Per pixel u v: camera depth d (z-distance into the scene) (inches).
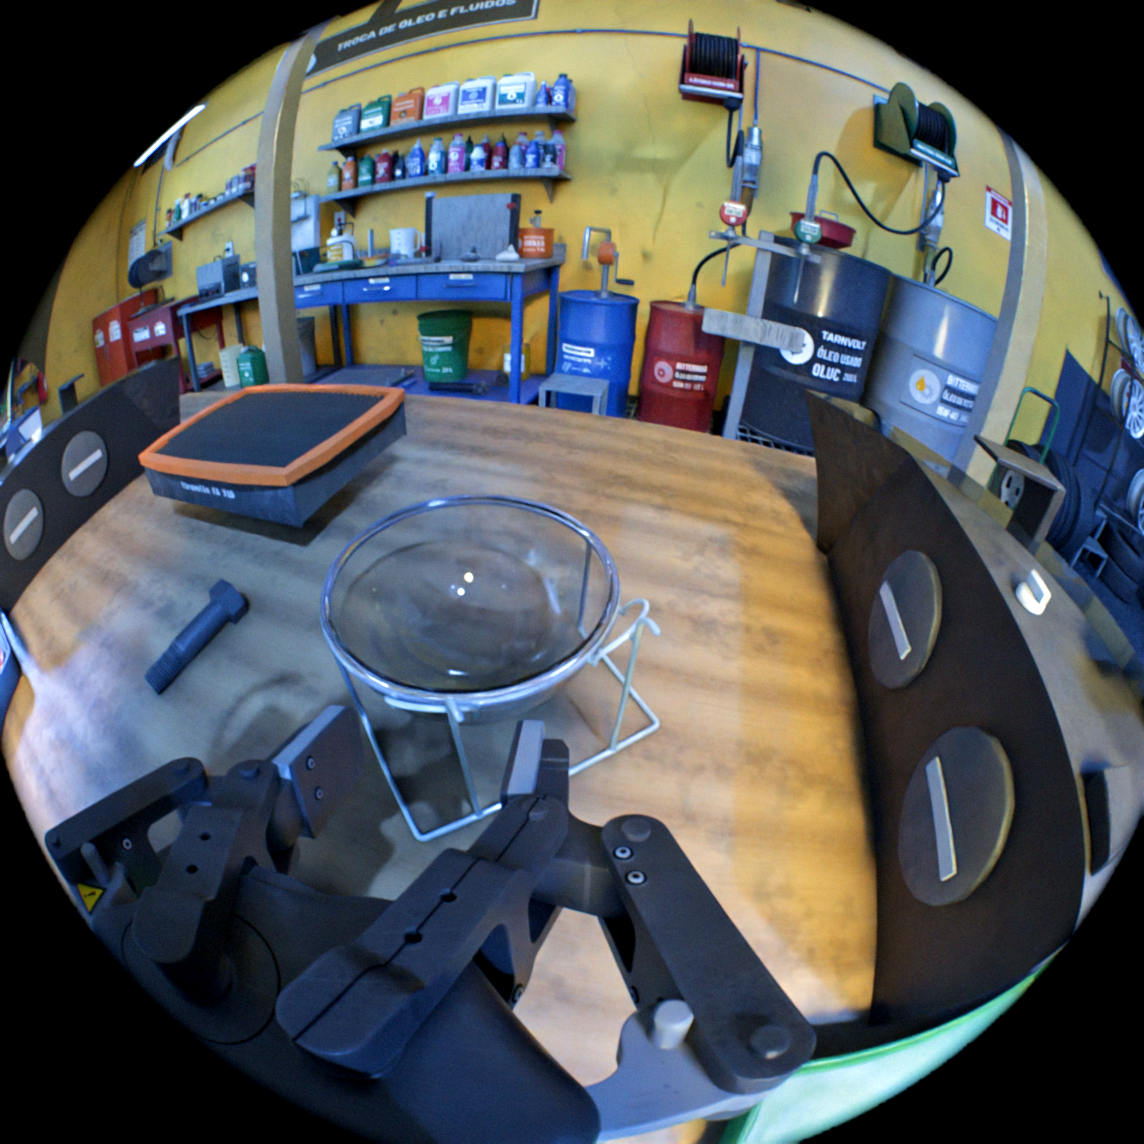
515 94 60.41
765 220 74.69
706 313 58.87
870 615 11.50
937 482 9.45
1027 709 4.98
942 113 33.96
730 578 15.01
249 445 13.21
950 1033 3.66
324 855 7.52
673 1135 3.51
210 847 2.08
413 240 86.62
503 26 51.42
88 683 8.90
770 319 68.26
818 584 15.11
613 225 82.56
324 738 4.24
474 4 44.72
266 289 19.38
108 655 9.89
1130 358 41.50
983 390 16.03
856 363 66.09
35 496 10.84
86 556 13.13
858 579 13.15
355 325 106.64
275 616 12.22
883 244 69.87
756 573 15.30
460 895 2.20
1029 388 53.54
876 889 7.41
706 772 9.84
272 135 13.28
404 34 51.07
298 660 11.16
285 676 10.72
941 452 68.73
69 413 12.52
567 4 45.43
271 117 12.40
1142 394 45.23
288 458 12.59
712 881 7.90
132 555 13.53
